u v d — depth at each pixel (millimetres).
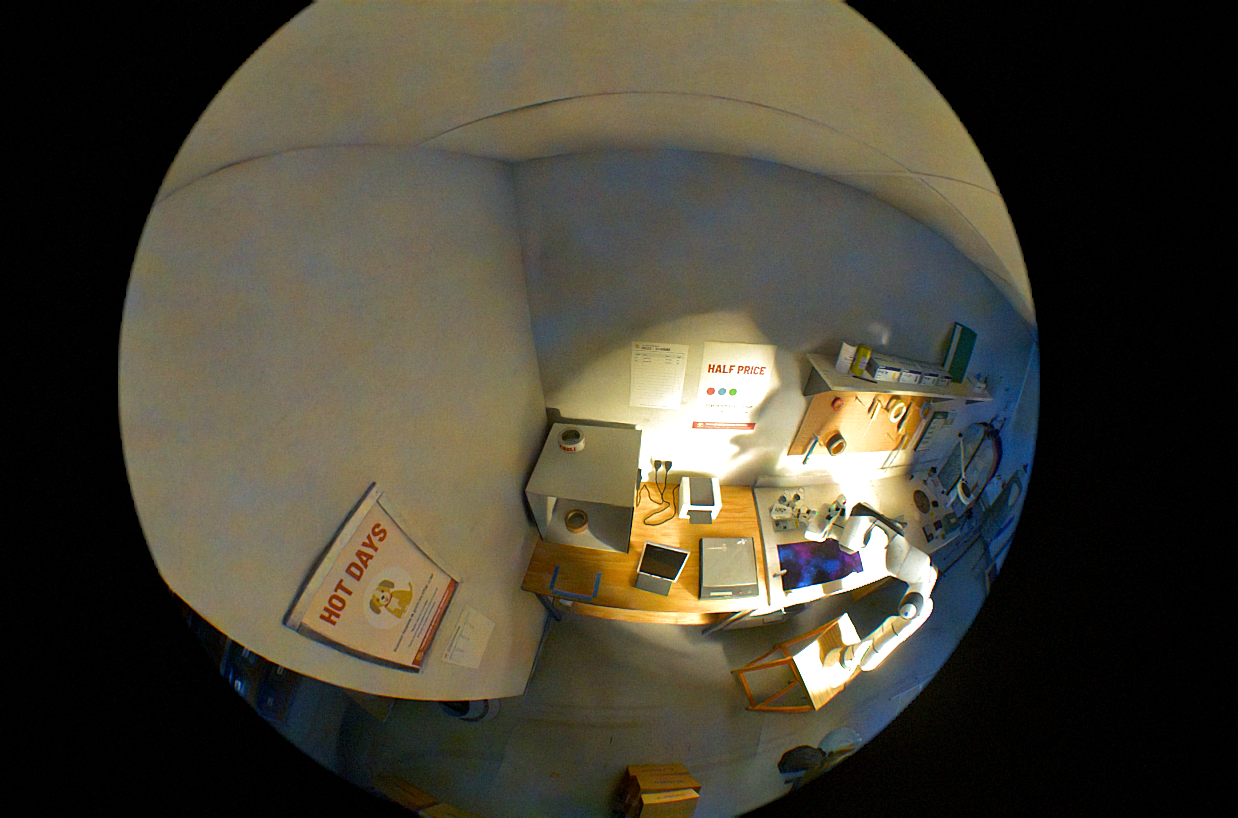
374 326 419
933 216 266
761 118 305
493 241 783
